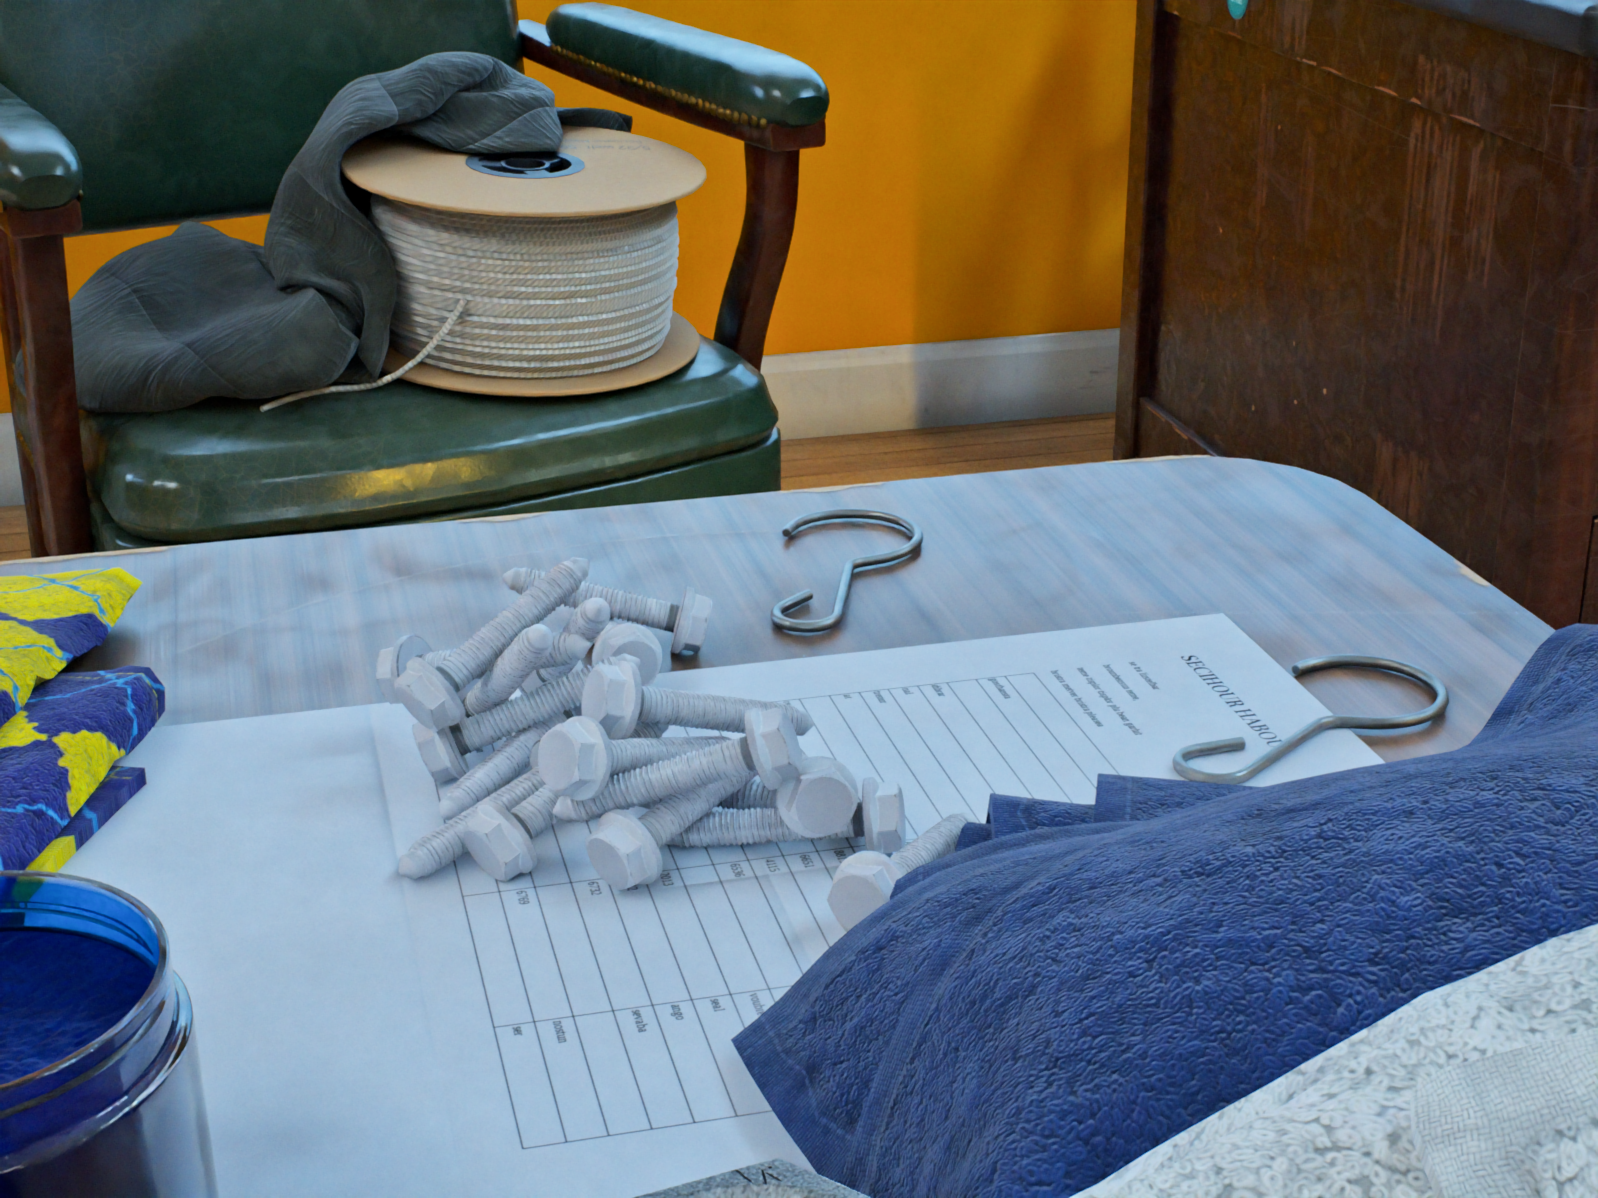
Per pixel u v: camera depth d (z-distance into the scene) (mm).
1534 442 1588
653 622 583
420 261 1713
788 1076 399
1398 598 620
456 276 1702
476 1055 421
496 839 472
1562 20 1467
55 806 490
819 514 672
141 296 1770
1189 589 626
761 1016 418
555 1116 404
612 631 559
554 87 2794
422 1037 427
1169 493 696
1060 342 3079
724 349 1856
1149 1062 319
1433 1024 281
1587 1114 266
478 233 1687
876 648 591
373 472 1649
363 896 474
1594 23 1443
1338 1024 312
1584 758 354
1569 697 432
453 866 486
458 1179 387
